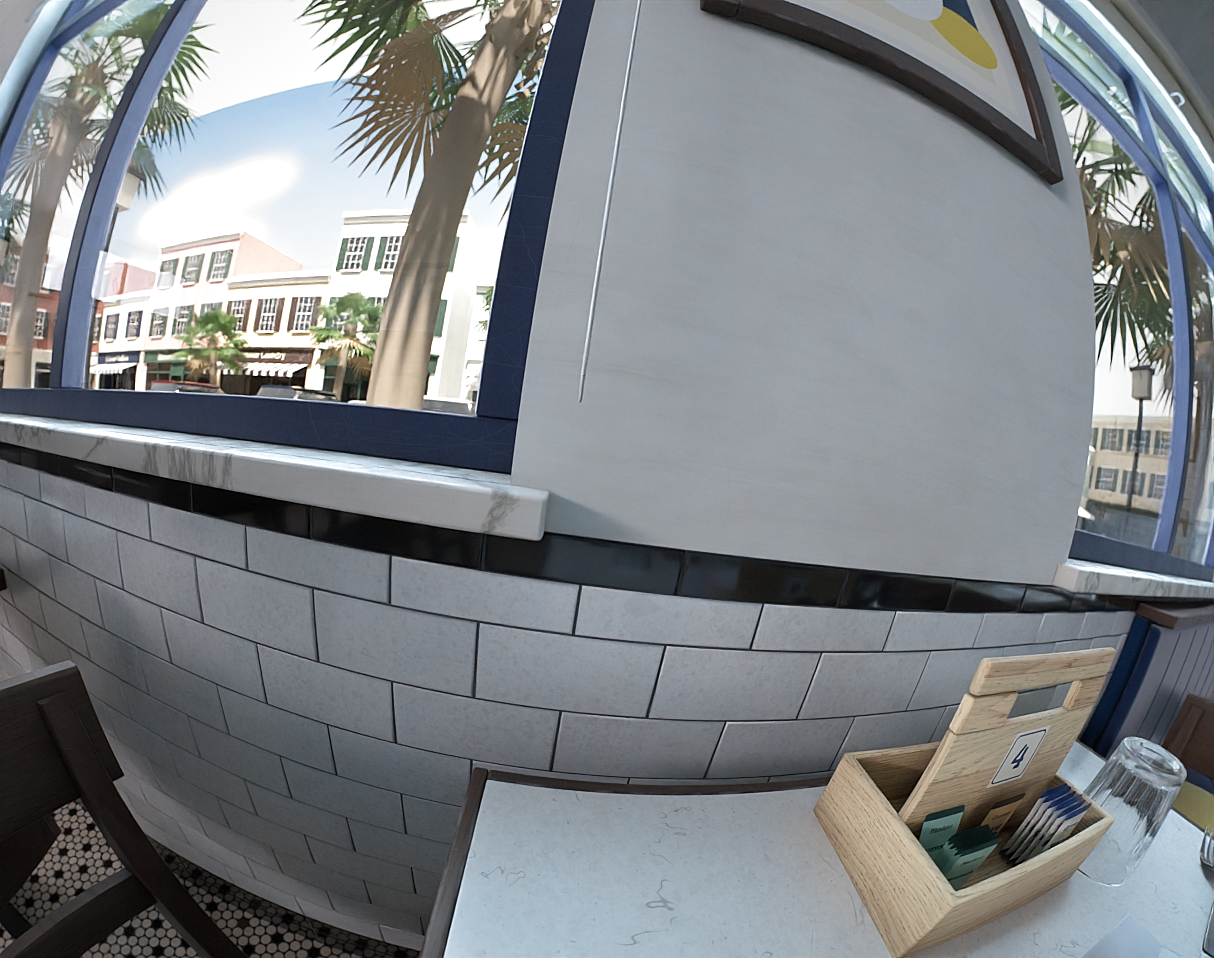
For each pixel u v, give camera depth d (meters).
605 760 0.334
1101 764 0.188
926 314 0.270
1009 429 0.285
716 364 0.280
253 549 0.303
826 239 0.262
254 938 0.383
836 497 0.296
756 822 0.224
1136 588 0.284
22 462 0.286
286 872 0.386
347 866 0.374
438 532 0.300
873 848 0.161
